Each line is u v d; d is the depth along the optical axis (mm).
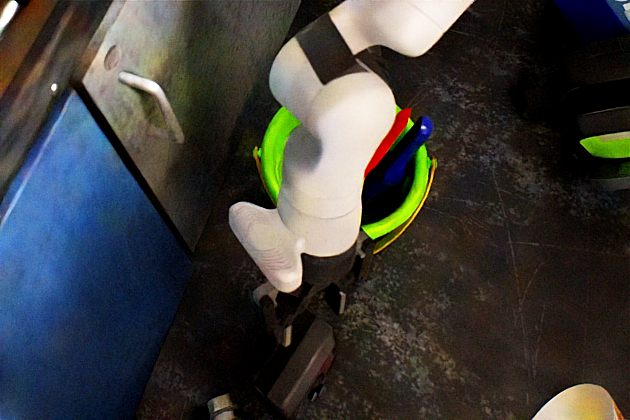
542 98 1079
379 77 662
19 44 620
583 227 1043
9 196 611
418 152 968
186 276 1076
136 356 974
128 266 867
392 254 1065
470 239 1057
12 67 610
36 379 734
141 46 737
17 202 611
